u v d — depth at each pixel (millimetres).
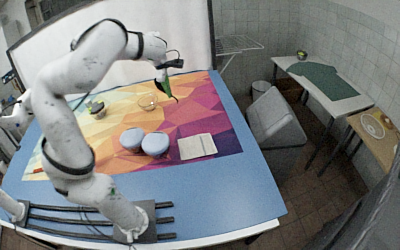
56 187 344
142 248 526
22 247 917
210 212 619
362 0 739
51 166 303
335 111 1008
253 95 2259
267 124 1003
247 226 557
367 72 1038
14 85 1517
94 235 535
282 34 1914
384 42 712
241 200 639
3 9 780
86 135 1010
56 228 551
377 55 850
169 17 1127
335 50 1392
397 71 665
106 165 824
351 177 1311
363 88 1143
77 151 308
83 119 1145
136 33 462
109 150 899
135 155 859
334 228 765
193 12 1120
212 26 1178
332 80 1303
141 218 559
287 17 1753
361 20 875
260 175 708
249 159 775
